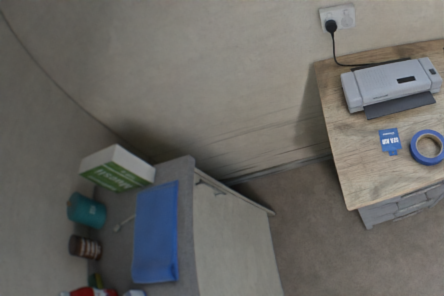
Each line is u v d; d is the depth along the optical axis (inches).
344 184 24.09
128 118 24.18
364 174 24.90
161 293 13.78
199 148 38.80
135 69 19.67
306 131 49.00
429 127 28.84
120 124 23.85
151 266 14.46
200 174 26.73
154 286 13.91
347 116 28.79
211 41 23.64
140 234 16.35
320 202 56.27
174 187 20.43
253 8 23.06
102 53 14.70
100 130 20.64
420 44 37.80
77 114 15.50
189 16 19.44
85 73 14.23
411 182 24.83
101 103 18.94
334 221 54.04
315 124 48.12
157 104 25.95
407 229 54.50
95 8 10.57
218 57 26.03
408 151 26.83
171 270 15.40
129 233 16.07
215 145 40.34
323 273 46.88
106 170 14.31
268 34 27.02
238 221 33.70
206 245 22.64
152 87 23.35
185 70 24.68
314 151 57.42
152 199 18.94
